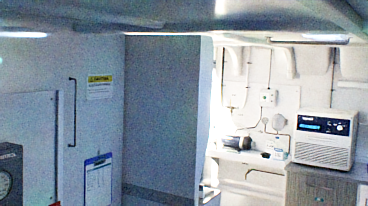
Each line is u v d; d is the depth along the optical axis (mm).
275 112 3876
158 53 2216
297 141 3350
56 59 1856
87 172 2098
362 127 3502
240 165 4102
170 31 1673
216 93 4212
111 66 2211
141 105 2299
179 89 2161
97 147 2162
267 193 3976
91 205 2146
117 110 2290
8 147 1532
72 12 1211
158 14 1400
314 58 3627
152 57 2238
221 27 1533
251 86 3985
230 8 1153
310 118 3279
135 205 2370
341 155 3166
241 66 4036
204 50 2117
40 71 1780
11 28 1631
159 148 2254
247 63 3954
